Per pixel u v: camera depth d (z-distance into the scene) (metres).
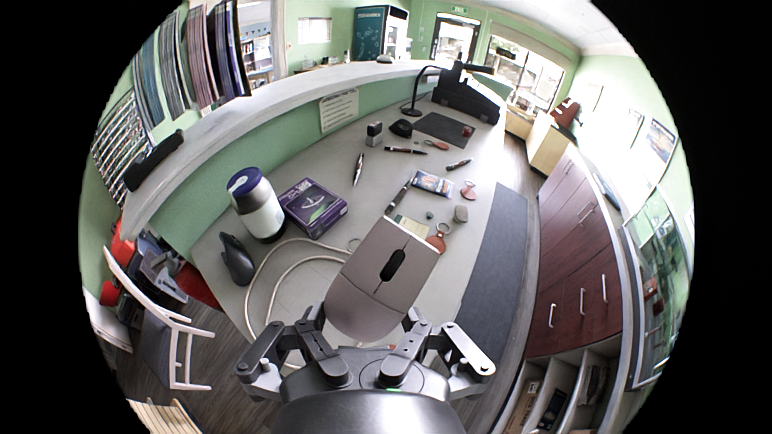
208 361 0.732
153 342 0.336
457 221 0.411
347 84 0.418
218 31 0.084
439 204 0.444
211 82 0.156
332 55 1.951
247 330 0.246
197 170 0.270
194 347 0.747
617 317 0.325
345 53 1.765
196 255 0.303
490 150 0.654
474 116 0.871
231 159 0.346
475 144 0.662
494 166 0.584
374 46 1.969
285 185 0.442
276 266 0.321
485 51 2.330
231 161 0.349
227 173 0.354
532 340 0.903
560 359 0.631
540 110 2.495
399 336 0.275
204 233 0.338
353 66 0.585
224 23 0.079
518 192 1.996
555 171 1.550
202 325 0.868
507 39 1.827
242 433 0.484
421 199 0.447
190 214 0.293
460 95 0.823
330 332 0.269
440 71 0.775
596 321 0.456
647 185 0.348
